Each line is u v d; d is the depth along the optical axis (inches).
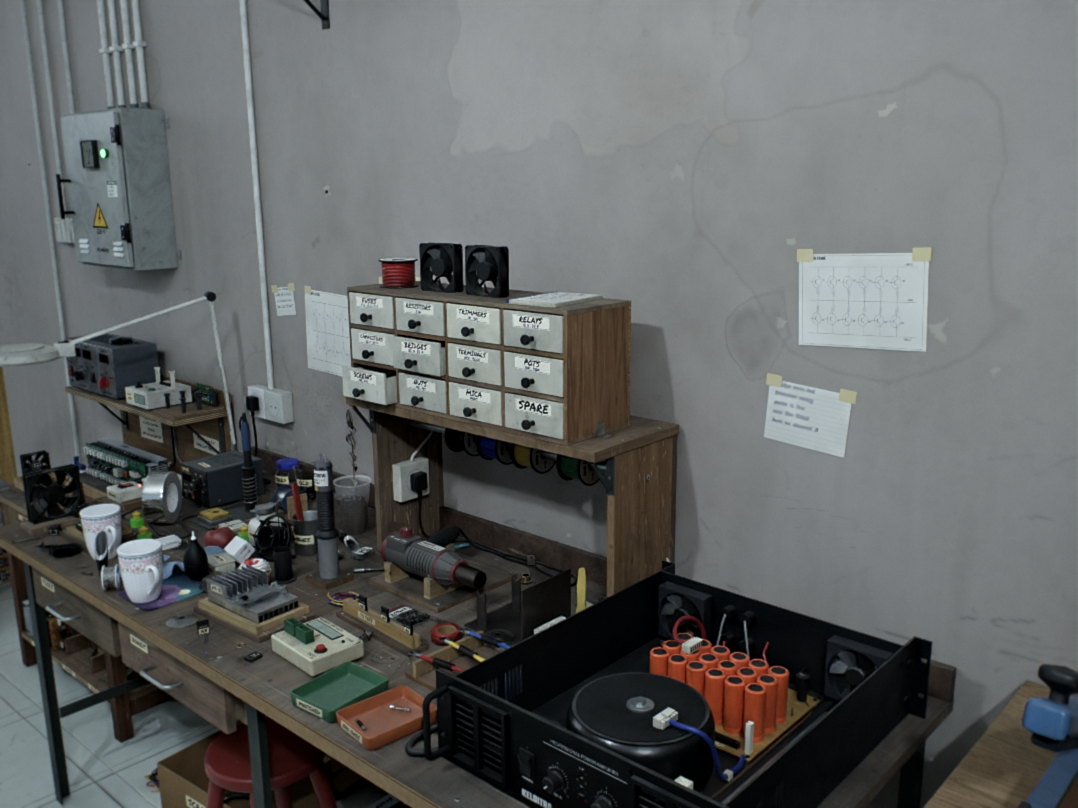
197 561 80.98
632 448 69.35
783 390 67.58
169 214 119.52
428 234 89.38
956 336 59.10
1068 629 57.72
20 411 166.80
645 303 74.28
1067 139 53.26
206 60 109.06
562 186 77.74
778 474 69.09
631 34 70.89
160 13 113.85
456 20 82.32
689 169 69.61
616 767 47.19
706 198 69.09
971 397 59.14
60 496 96.28
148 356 124.90
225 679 66.36
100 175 118.03
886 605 65.29
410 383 77.98
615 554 70.00
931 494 61.87
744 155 66.50
